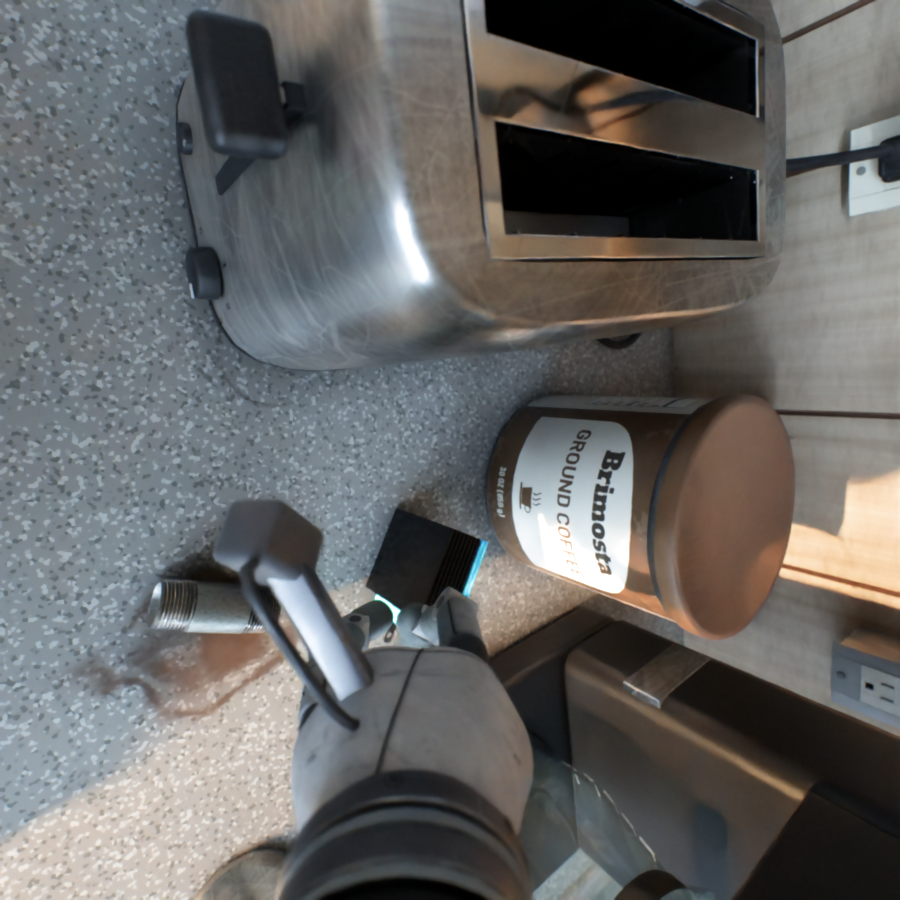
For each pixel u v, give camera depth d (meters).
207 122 0.141
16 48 0.235
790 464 0.367
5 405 0.244
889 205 0.370
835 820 0.264
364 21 0.138
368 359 0.228
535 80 0.166
